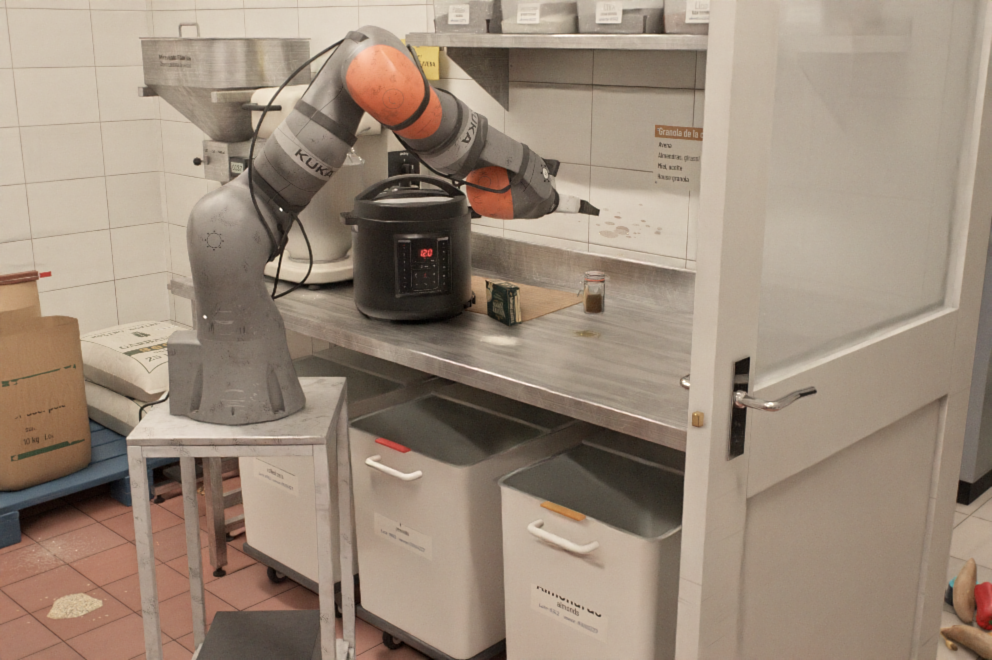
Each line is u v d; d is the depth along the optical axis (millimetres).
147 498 2053
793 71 1501
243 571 3145
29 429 3336
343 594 2480
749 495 1611
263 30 3563
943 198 1935
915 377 1963
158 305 4301
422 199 2480
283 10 3470
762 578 1719
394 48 1926
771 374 1617
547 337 2352
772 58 1432
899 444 2003
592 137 2708
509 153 2127
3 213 3791
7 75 3716
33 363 3316
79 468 3515
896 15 1681
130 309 4215
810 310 1665
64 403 3405
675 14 2247
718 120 1399
